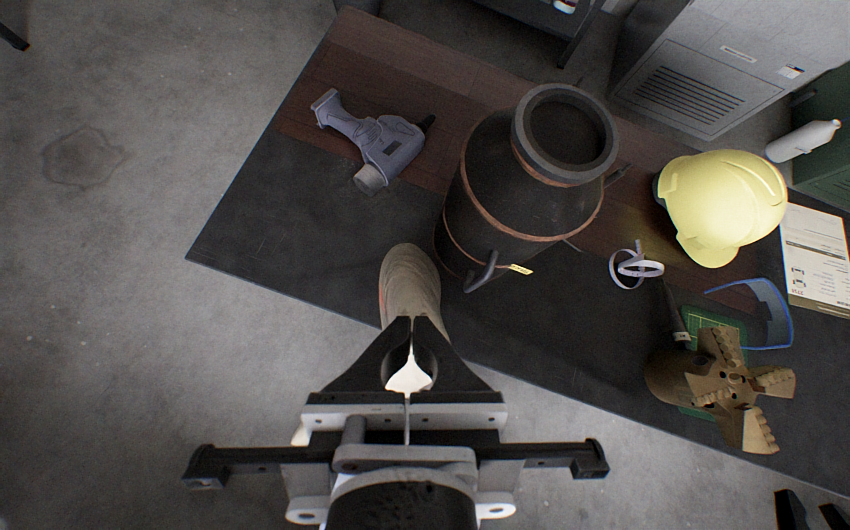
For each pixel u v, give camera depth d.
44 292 1.273
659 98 1.883
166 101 1.565
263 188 0.627
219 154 1.534
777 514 0.374
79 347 1.242
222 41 1.702
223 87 1.631
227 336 1.331
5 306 1.241
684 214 0.685
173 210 1.433
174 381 1.260
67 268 1.308
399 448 0.113
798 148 1.944
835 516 0.373
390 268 0.327
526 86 0.795
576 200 0.301
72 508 1.114
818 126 1.852
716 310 0.709
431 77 0.758
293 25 1.799
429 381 0.226
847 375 0.716
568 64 2.042
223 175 1.510
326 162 0.662
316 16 1.840
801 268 0.776
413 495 0.096
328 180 0.652
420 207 0.667
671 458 1.476
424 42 0.783
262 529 1.179
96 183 1.413
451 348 0.171
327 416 0.124
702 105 1.834
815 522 1.498
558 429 1.434
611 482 1.408
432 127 0.721
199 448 0.125
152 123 1.525
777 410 0.667
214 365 1.296
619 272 0.690
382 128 0.629
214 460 0.122
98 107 1.506
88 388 1.212
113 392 1.221
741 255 0.757
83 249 1.336
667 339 0.672
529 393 1.456
